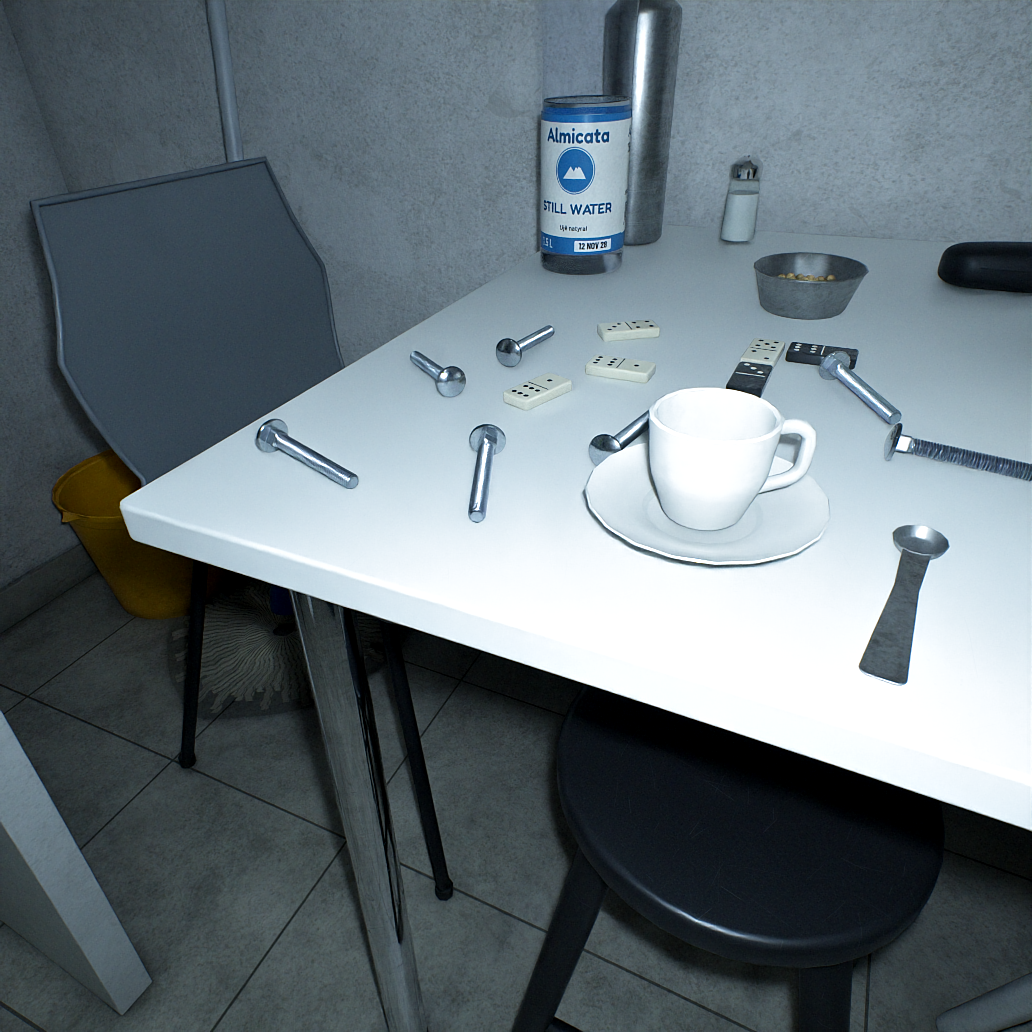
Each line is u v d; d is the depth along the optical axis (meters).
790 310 0.634
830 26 0.781
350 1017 0.865
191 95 1.154
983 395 0.502
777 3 0.790
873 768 0.279
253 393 1.037
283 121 1.108
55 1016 0.880
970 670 0.295
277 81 1.080
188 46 1.114
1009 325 0.609
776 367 0.553
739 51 0.824
